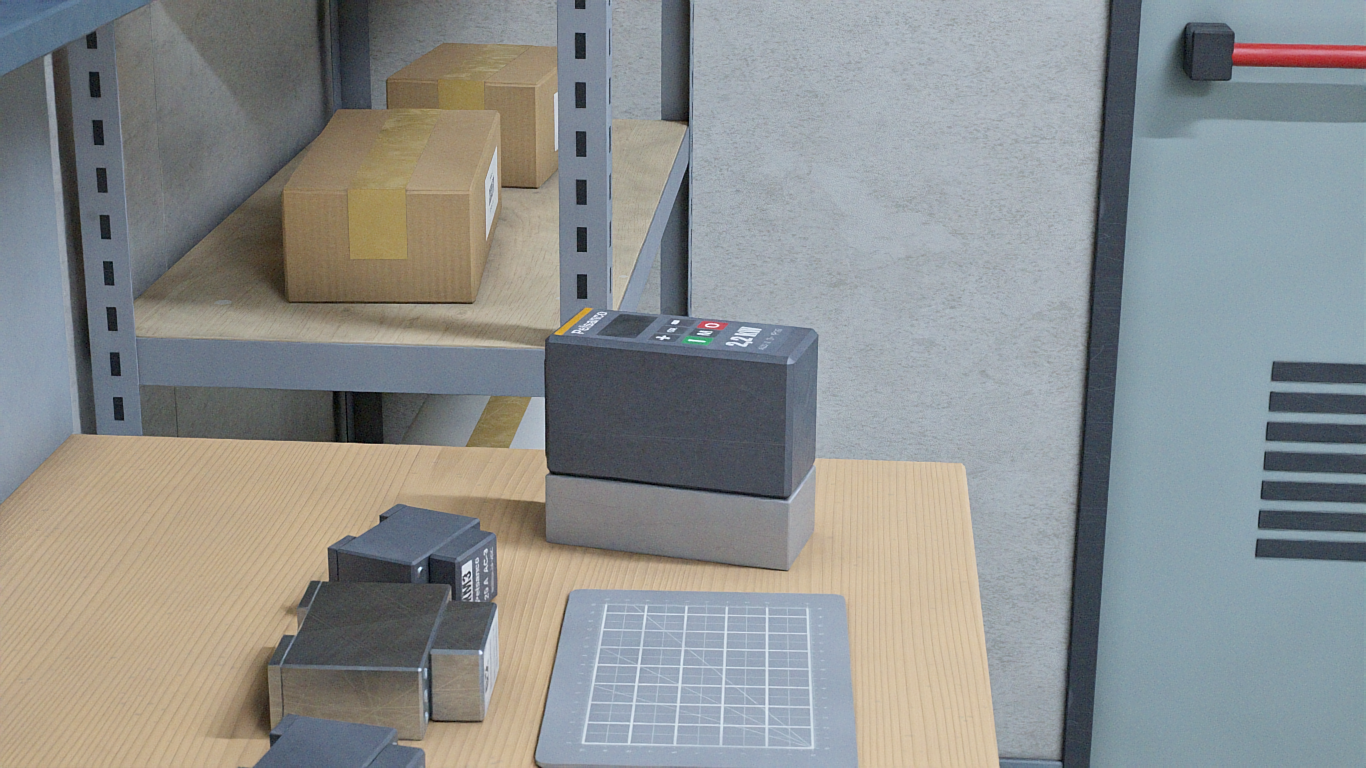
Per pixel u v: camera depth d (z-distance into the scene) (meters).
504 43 2.764
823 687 1.333
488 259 2.073
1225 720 3.035
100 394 1.855
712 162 2.790
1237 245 2.838
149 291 1.963
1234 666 3.010
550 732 1.275
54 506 1.610
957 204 2.783
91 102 1.781
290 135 2.532
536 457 1.713
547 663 1.369
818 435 2.888
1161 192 2.825
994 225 2.788
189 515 1.595
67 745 1.263
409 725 1.268
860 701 1.323
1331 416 2.896
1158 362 2.891
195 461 1.699
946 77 2.737
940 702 1.323
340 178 1.935
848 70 2.743
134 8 1.172
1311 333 2.865
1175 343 2.882
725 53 2.748
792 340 1.501
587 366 1.504
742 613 1.433
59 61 1.793
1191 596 2.985
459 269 1.921
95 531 1.565
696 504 1.512
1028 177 2.766
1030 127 2.748
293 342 1.832
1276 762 3.048
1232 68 2.772
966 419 2.866
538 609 1.445
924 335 2.837
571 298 1.800
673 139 2.577
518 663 1.369
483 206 2.017
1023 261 2.799
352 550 1.420
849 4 2.719
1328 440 2.903
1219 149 2.803
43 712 1.302
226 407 2.305
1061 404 2.851
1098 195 2.765
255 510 1.605
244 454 1.715
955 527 1.585
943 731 1.288
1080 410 2.852
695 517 1.515
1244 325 2.868
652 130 2.623
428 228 1.910
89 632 1.407
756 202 2.801
